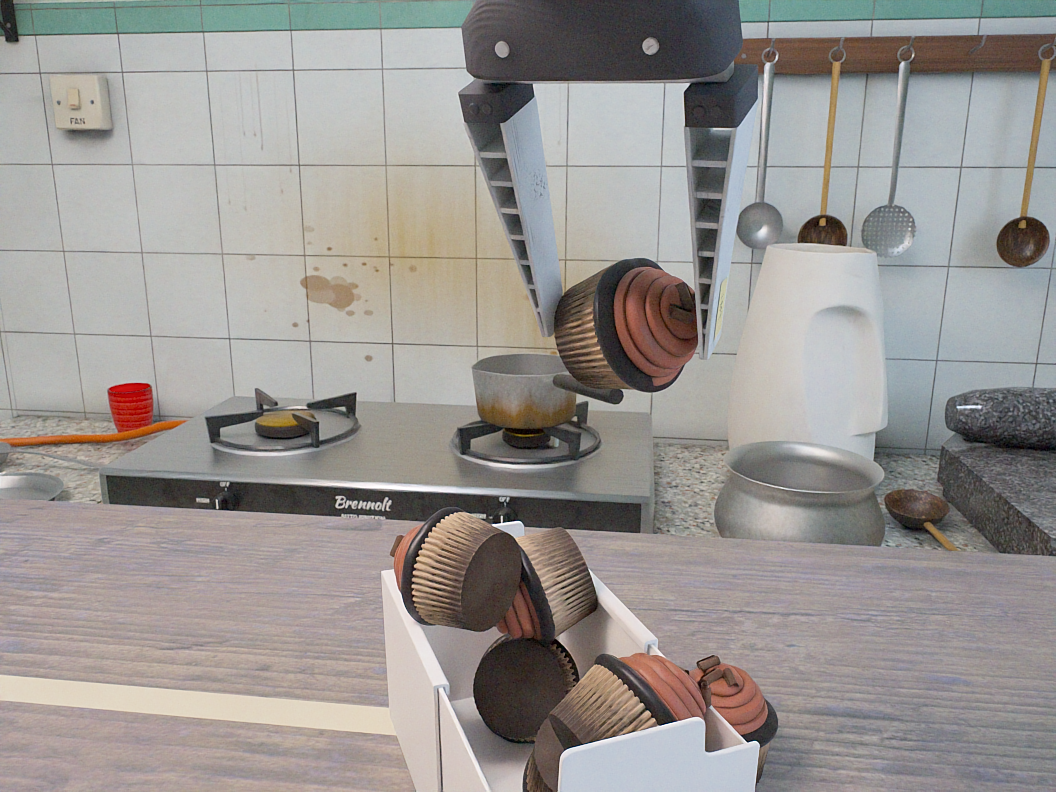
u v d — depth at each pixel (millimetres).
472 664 549
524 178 363
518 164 357
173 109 1428
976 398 1186
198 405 1558
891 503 1140
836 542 919
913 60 1243
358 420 1284
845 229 1279
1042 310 1324
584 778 331
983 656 607
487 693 490
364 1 1343
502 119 341
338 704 550
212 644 619
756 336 1148
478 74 329
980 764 497
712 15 282
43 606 672
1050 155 1269
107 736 518
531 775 409
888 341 1367
